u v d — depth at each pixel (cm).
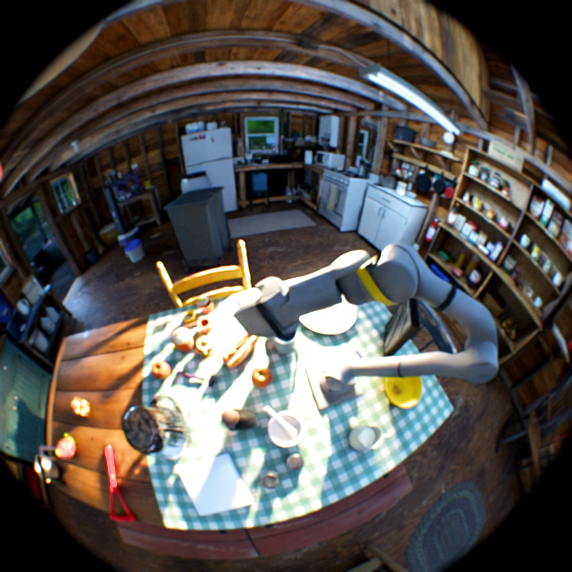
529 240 46.6
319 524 31.5
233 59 68.4
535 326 45.0
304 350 62.1
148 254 244.8
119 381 47.7
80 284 197.7
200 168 257.7
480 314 14.4
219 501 24.7
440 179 134.9
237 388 52.2
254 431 42.8
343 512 34.7
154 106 127.8
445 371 20.9
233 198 322.0
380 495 37.5
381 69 38.4
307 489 29.9
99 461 22.7
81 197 206.4
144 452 20.6
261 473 33.7
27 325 63.2
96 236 267.1
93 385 43.1
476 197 93.7
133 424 23.8
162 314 71.8
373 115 174.7
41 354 83.2
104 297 177.8
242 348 57.5
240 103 205.8
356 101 158.9
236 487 28.6
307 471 34.0
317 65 82.2
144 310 166.0
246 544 23.2
